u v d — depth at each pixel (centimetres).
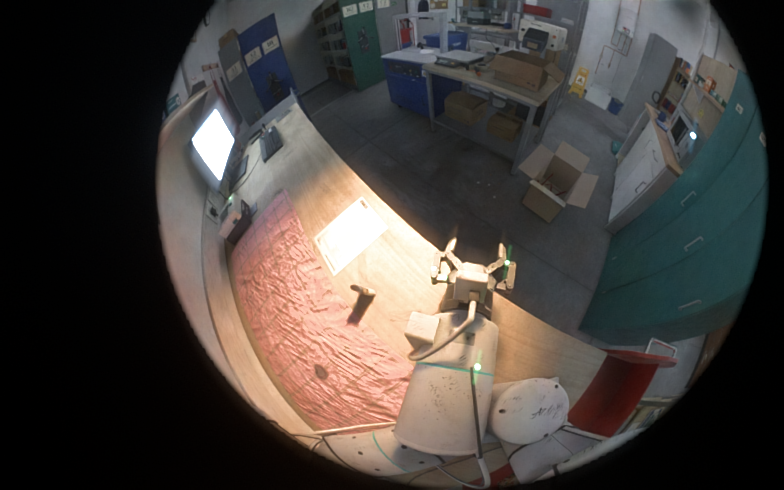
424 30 459.8
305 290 34.1
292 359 19.6
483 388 11.5
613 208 138.1
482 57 151.6
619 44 204.4
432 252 44.5
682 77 126.0
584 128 235.0
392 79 203.2
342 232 46.0
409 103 215.2
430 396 9.9
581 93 293.2
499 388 13.3
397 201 157.1
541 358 27.8
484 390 11.3
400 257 43.3
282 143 72.1
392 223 48.8
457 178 173.3
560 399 9.0
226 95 70.4
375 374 24.3
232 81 82.7
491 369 14.1
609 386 20.9
